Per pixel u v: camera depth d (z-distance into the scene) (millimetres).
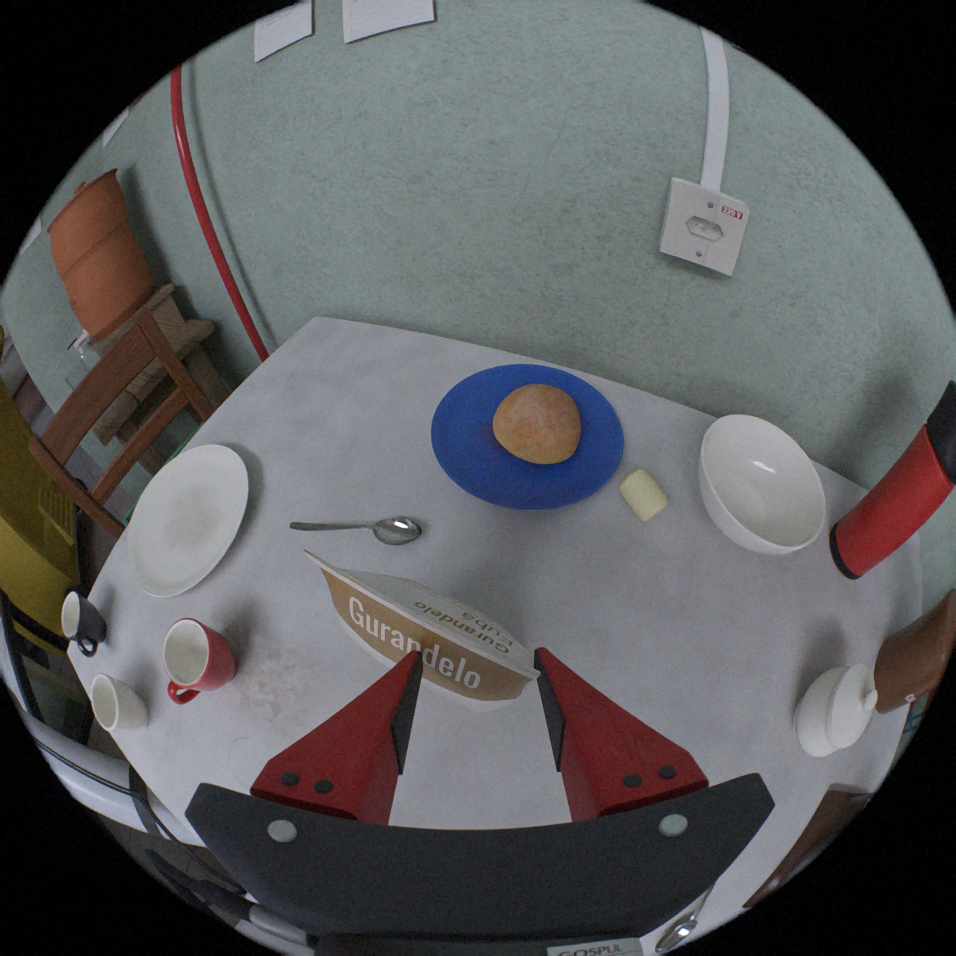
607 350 444
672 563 311
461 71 216
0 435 546
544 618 294
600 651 275
